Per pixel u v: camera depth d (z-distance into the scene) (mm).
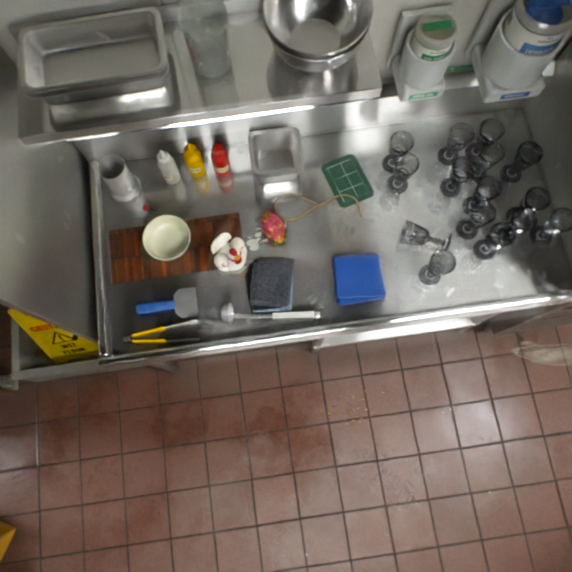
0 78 1239
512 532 2317
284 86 1202
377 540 2317
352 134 1838
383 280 1697
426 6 1356
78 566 2310
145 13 1164
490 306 1633
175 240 1733
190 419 2467
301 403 2477
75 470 2416
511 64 1358
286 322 1666
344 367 2518
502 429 2431
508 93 1452
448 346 2536
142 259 1728
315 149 1825
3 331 2593
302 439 2435
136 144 1740
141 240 1746
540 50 1307
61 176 1551
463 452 2408
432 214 1754
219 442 2437
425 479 2380
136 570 2302
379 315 1667
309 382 2506
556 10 1277
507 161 1800
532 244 1720
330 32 1210
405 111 1782
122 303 1692
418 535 2319
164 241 1733
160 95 1201
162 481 2396
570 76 1565
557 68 1622
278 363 2532
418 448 2416
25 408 2493
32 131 1182
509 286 1685
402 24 1370
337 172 1798
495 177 1785
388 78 1618
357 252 1724
